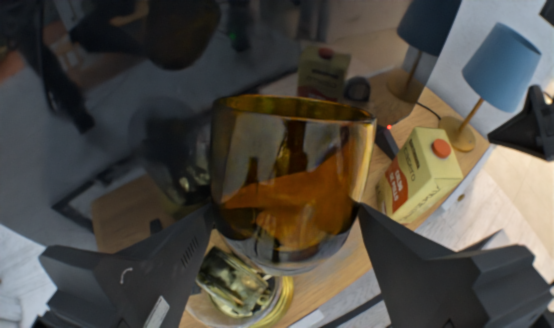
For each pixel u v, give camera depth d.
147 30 0.128
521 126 0.137
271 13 0.167
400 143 0.541
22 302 0.631
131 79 0.147
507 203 0.935
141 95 0.160
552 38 0.262
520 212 0.893
